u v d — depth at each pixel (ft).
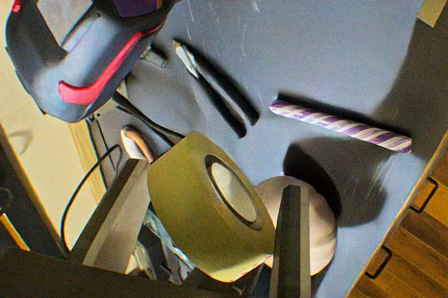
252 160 1.501
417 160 1.031
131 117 1.993
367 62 0.963
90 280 0.285
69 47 0.509
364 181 1.195
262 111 1.309
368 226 1.298
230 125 1.403
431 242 5.126
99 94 0.624
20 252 0.286
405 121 0.989
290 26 1.046
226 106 1.416
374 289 6.546
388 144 1.006
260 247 0.472
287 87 1.178
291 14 1.021
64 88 0.573
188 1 1.236
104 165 2.773
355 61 0.983
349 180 1.233
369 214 1.262
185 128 1.689
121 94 1.676
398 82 0.940
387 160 1.095
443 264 5.207
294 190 0.496
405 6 0.824
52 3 0.488
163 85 1.613
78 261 0.336
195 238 0.434
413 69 0.896
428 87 0.898
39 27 0.519
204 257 0.442
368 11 0.885
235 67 1.272
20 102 2.115
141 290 0.291
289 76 1.149
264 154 1.432
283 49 1.106
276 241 0.478
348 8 0.911
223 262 0.452
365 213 1.272
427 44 0.841
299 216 0.456
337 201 1.325
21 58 0.558
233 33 1.192
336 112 1.114
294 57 1.097
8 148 2.192
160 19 0.534
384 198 1.182
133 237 0.465
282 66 1.144
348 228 1.369
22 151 2.302
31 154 2.379
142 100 1.809
